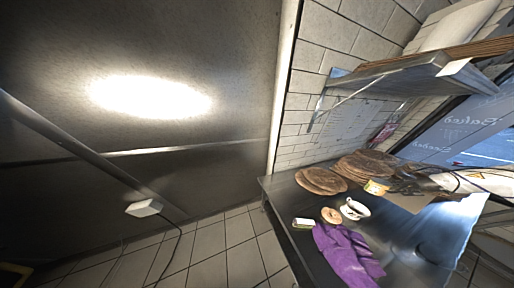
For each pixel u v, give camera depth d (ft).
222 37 1.127
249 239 3.105
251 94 1.610
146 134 1.456
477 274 2.492
